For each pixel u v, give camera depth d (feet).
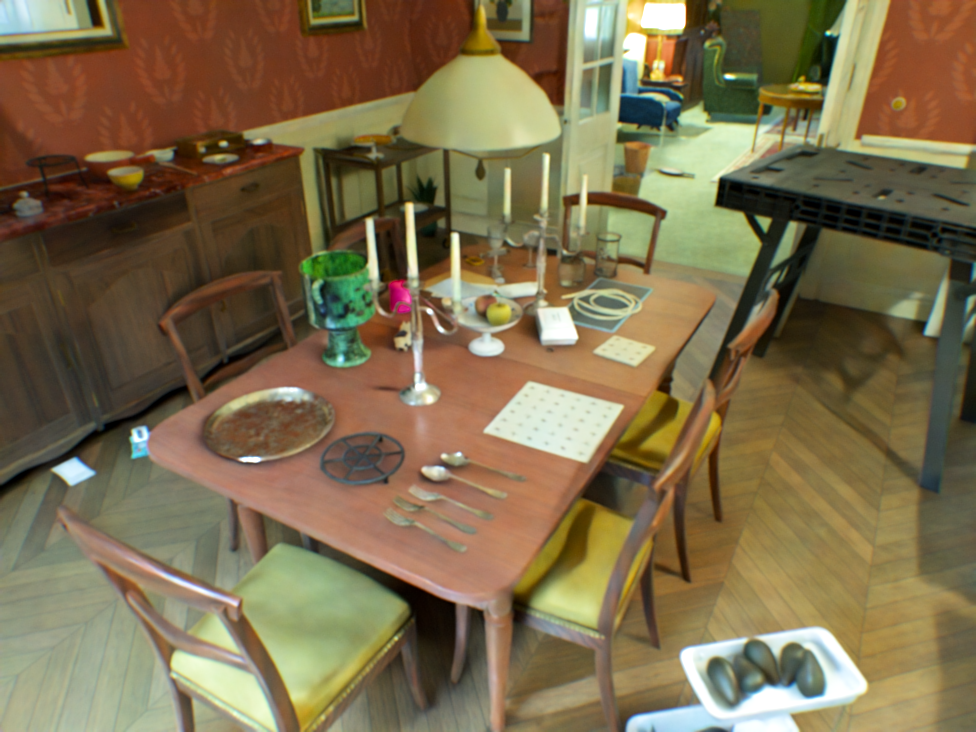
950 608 7.284
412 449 5.588
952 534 8.233
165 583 3.658
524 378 6.550
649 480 7.204
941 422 8.522
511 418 5.962
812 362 11.807
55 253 8.530
